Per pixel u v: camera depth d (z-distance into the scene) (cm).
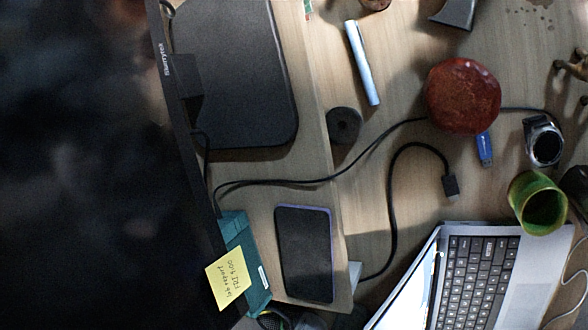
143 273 17.9
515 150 28.5
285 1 26.3
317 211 31.4
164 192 20.3
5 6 9.8
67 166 14.1
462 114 25.5
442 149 33.2
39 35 12.2
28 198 11.8
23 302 10.4
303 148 30.8
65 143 14.1
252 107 30.7
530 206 29.1
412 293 28.6
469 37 27.4
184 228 21.6
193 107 34.9
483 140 29.6
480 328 35.2
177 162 21.6
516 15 23.7
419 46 30.6
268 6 26.1
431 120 28.2
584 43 19.9
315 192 31.8
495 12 24.9
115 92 17.2
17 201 11.2
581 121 22.9
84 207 14.9
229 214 37.1
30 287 11.0
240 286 26.3
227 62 30.3
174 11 26.0
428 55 30.5
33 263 11.5
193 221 22.5
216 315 23.2
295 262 35.6
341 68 36.2
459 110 25.5
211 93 32.8
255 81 29.5
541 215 26.9
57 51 13.4
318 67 37.6
